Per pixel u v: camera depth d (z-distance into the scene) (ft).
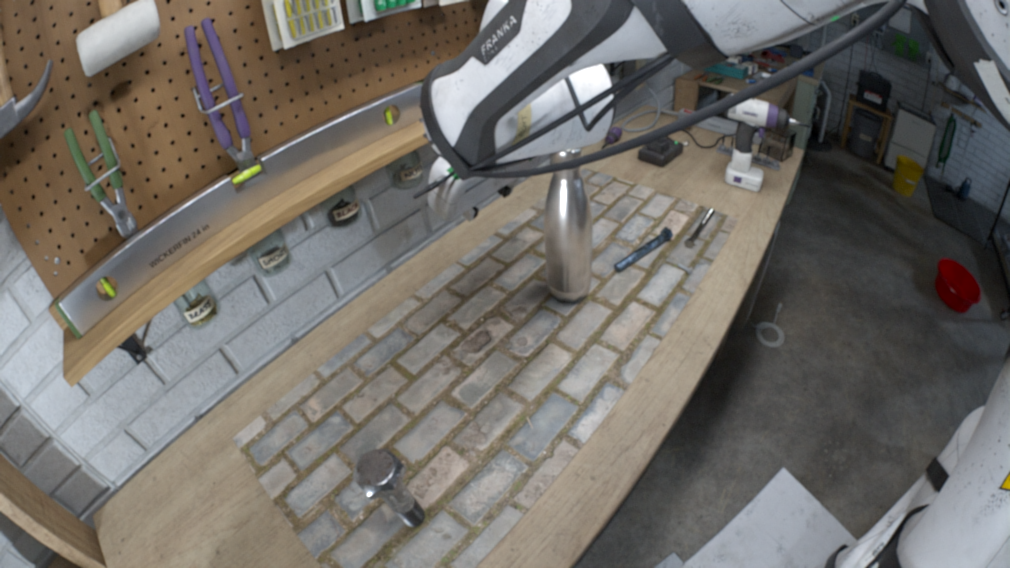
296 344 2.305
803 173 8.828
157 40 1.147
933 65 6.779
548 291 2.407
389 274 2.679
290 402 1.997
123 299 1.285
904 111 7.448
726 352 5.426
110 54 0.910
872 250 6.542
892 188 8.174
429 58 2.236
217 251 1.443
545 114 1.127
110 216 1.277
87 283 1.135
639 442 1.684
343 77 1.904
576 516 1.486
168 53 1.212
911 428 3.868
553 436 1.753
